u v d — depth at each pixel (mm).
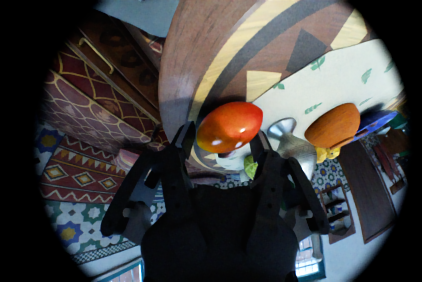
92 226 206
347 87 55
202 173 1072
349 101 72
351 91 58
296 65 51
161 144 389
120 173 455
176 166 50
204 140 81
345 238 461
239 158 259
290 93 76
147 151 55
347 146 994
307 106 91
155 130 400
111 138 265
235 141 70
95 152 315
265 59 51
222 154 180
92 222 216
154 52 301
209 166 319
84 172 236
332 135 98
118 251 259
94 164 299
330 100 77
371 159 684
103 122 185
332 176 938
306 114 105
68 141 175
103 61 124
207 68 57
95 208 266
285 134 117
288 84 67
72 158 188
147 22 91
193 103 85
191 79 63
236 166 351
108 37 113
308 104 88
